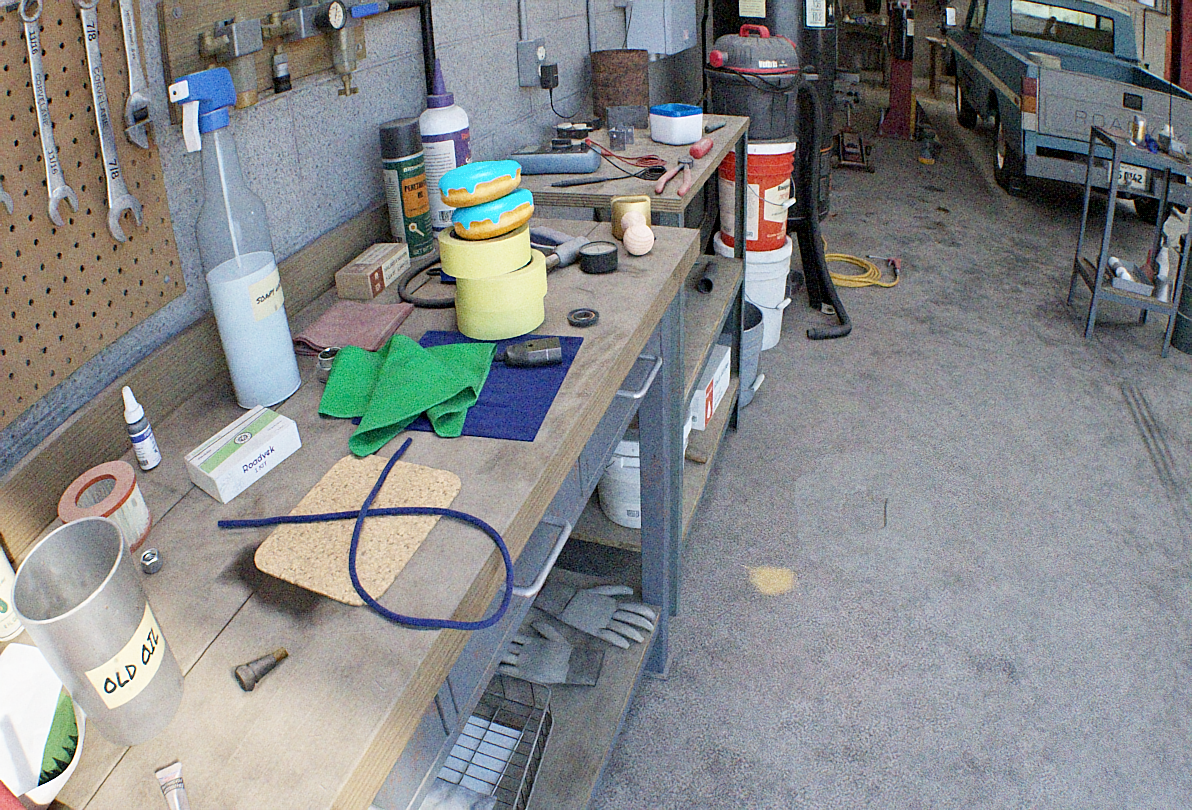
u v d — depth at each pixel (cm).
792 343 273.8
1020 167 431.7
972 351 264.3
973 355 261.7
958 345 268.9
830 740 135.6
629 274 97.9
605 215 216.8
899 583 169.5
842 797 124.3
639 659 132.4
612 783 132.2
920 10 1002.5
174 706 41.5
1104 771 114.4
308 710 42.8
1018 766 121.6
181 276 75.4
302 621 49.4
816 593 169.8
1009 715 132.5
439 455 65.8
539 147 139.7
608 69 172.5
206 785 37.3
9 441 55.7
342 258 103.4
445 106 105.8
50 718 39.3
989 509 188.3
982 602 160.6
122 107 61.0
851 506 195.0
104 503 53.2
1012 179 449.7
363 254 101.8
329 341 85.1
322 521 58.2
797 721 140.5
